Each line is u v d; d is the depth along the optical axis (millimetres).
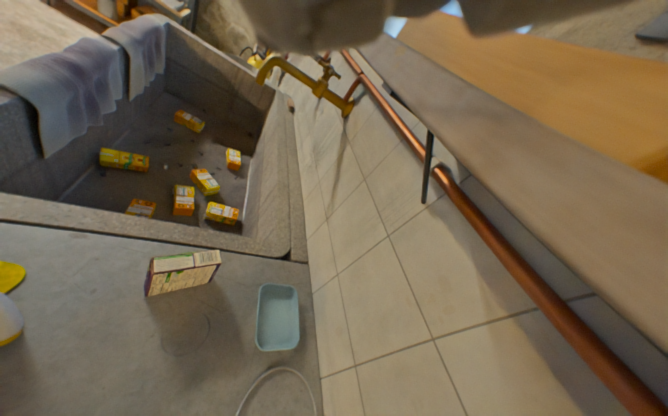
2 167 445
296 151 894
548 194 62
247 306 405
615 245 51
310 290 503
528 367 199
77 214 359
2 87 428
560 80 94
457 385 235
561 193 60
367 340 341
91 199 650
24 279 292
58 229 346
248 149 1217
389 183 398
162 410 283
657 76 77
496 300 227
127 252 359
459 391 233
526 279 191
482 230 226
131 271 347
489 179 74
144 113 961
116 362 286
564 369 185
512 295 218
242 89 1181
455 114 92
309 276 527
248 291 423
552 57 99
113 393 272
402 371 284
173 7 1957
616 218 52
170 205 760
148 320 323
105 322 302
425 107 107
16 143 454
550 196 61
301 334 429
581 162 59
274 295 443
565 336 169
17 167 473
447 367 246
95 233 363
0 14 1595
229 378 332
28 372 256
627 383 148
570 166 60
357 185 479
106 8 1919
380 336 324
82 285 312
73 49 562
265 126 1164
